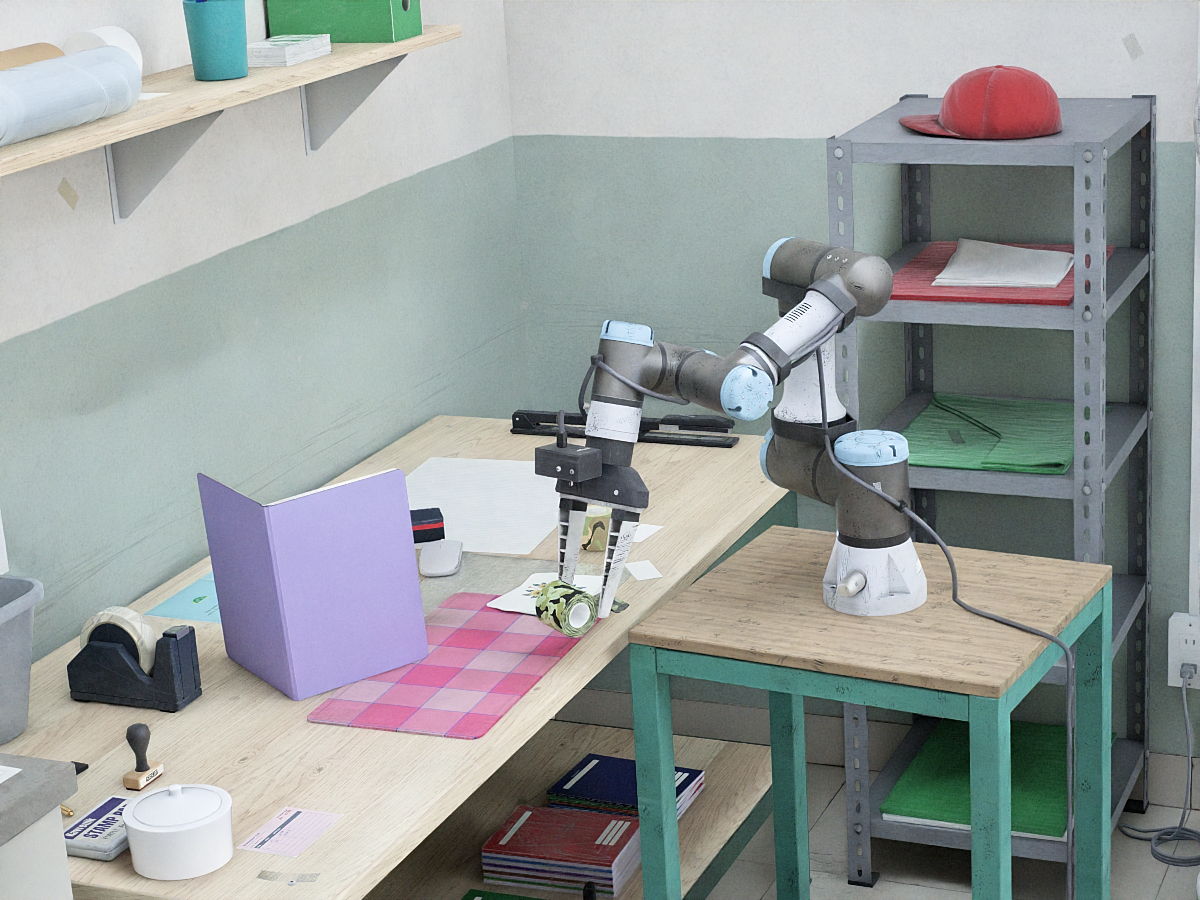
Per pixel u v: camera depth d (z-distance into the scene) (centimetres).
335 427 360.0
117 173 301.7
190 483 323.5
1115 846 386.2
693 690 430.0
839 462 281.2
